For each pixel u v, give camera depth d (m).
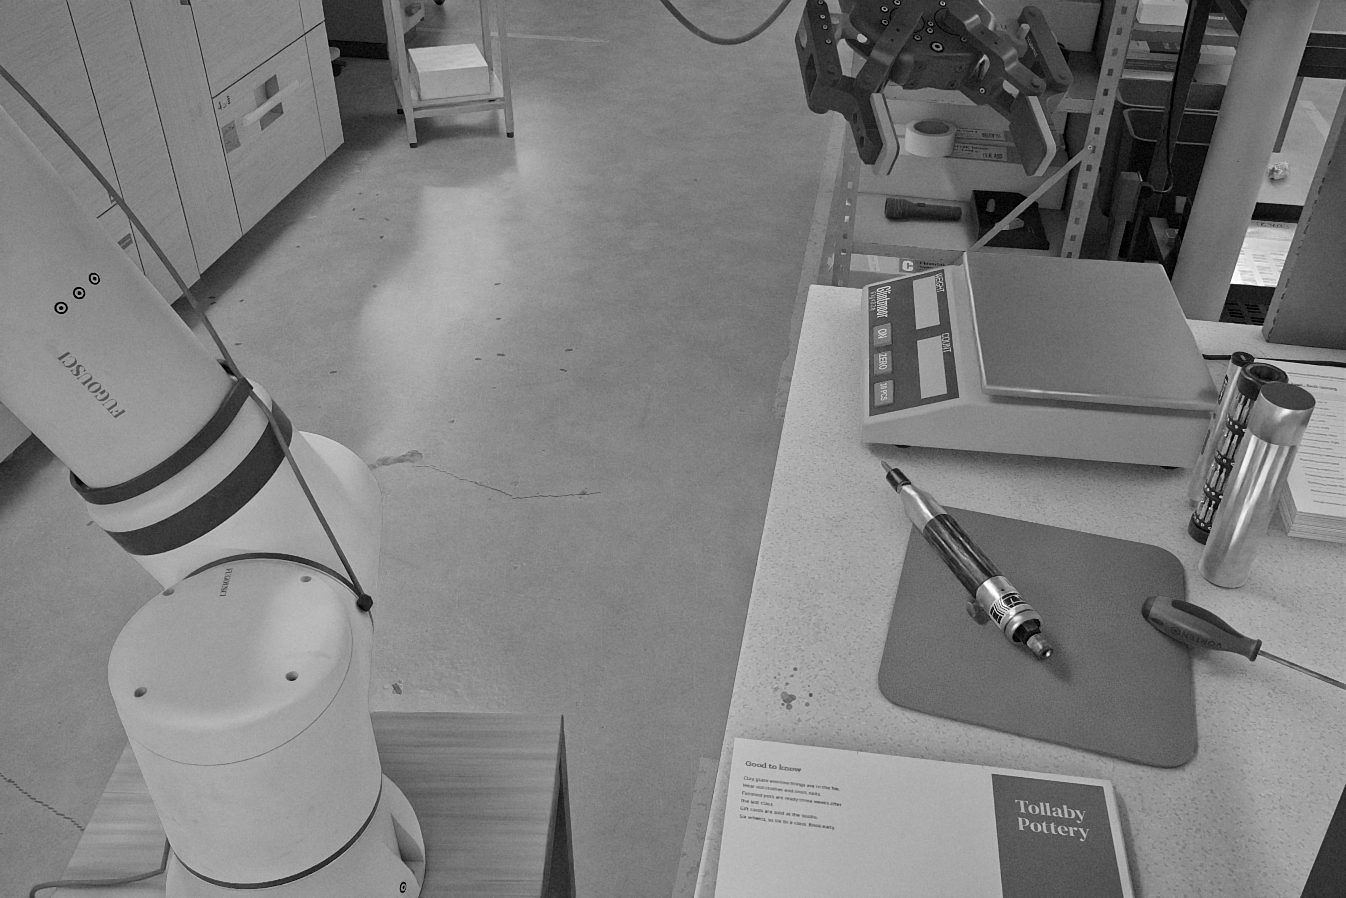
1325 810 0.873
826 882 0.806
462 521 2.532
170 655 0.786
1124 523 1.139
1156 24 3.772
